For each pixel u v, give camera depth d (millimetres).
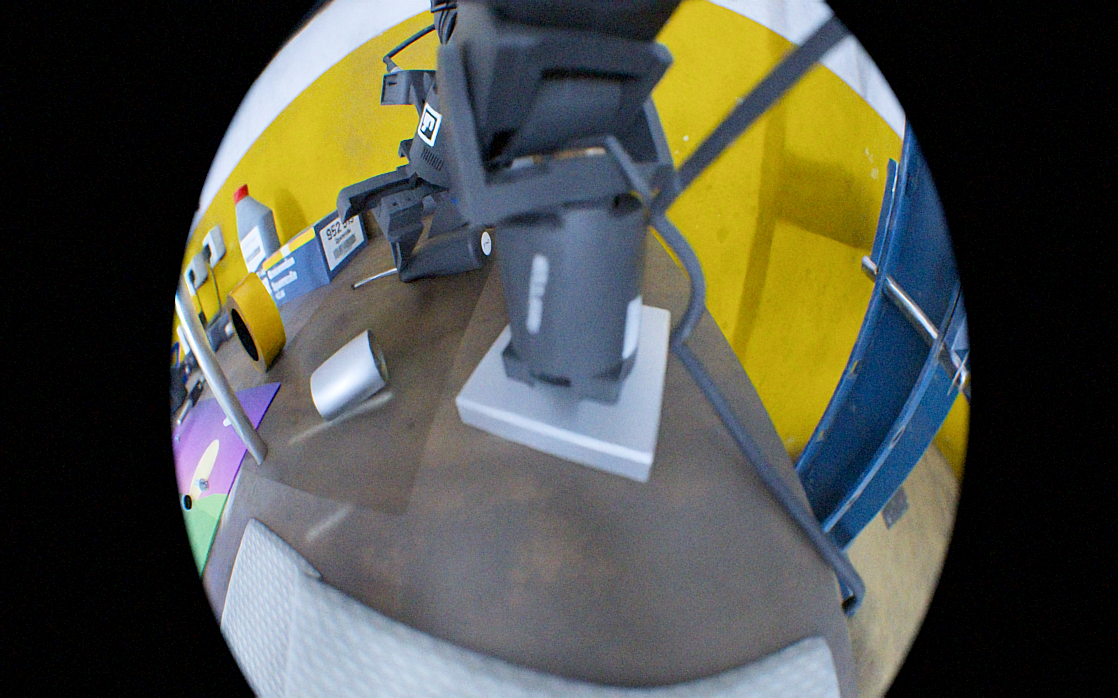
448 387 152
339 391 128
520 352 121
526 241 87
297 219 390
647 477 108
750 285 586
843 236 485
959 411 560
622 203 100
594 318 100
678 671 65
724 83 338
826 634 56
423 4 227
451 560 93
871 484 568
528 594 86
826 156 376
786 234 506
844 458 312
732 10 241
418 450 125
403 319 206
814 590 68
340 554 89
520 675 67
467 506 107
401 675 60
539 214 94
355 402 139
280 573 74
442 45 59
